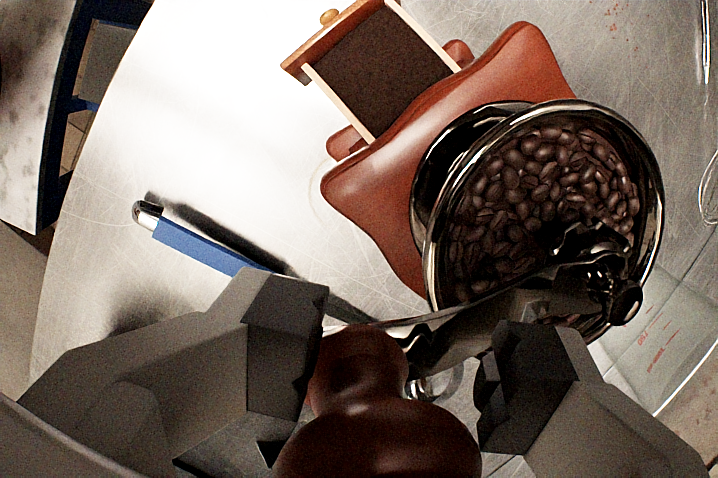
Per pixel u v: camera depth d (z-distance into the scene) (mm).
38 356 360
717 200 319
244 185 299
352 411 52
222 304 54
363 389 65
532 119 113
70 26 324
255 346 53
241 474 433
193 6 246
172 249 316
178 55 260
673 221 326
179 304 336
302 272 328
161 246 315
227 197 302
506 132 115
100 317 340
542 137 127
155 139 282
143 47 255
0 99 338
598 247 107
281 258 323
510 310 98
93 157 283
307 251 321
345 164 177
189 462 425
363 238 319
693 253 343
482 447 56
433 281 132
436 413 52
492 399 59
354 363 71
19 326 842
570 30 259
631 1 245
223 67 266
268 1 249
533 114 113
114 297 332
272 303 57
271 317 54
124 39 807
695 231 333
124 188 295
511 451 55
